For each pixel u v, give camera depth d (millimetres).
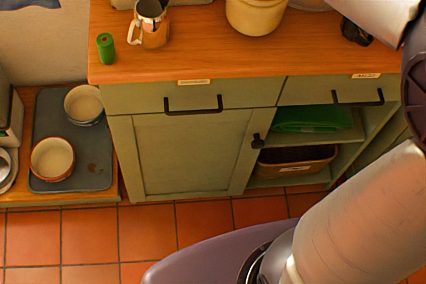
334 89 1009
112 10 917
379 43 929
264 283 455
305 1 928
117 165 1586
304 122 1298
